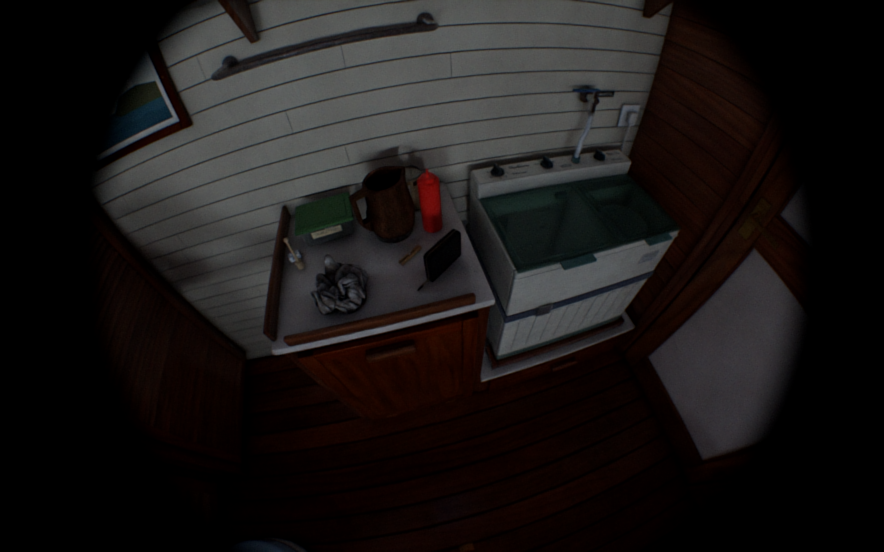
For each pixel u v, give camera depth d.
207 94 0.588
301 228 0.779
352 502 1.072
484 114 0.856
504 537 0.965
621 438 1.179
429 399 1.187
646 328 1.225
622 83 0.861
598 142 1.032
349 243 0.834
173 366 0.867
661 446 1.123
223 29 0.496
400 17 0.604
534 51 0.737
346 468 1.168
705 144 0.751
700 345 0.934
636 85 0.875
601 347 1.313
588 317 1.113
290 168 0.817
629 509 0.970
